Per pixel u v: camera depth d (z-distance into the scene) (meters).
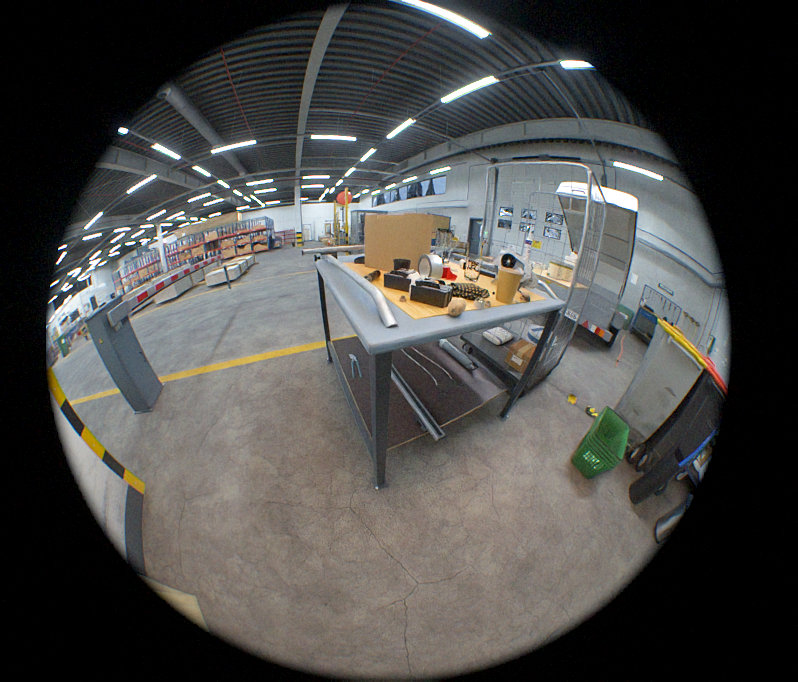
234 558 0.354
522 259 0.635
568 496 0.618
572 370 1.633
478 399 1.057
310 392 1.379
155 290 1.068
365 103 3.169
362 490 0.817
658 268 1.637
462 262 1.021
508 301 0.572
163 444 0.701
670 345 0.376
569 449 0.889
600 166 2.005
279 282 4.069
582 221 2.185
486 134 4.040
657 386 0.480
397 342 0.371
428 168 9.130
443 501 0.764
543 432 1.054
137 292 2.845
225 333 2.057
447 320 0.445
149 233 8.758
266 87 1.437
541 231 5.079
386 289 0.620
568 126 1.603
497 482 0.817
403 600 0.337
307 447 1.000
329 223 19.966
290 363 1.651
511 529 0.571
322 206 19.137
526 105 1.805
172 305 3.192
